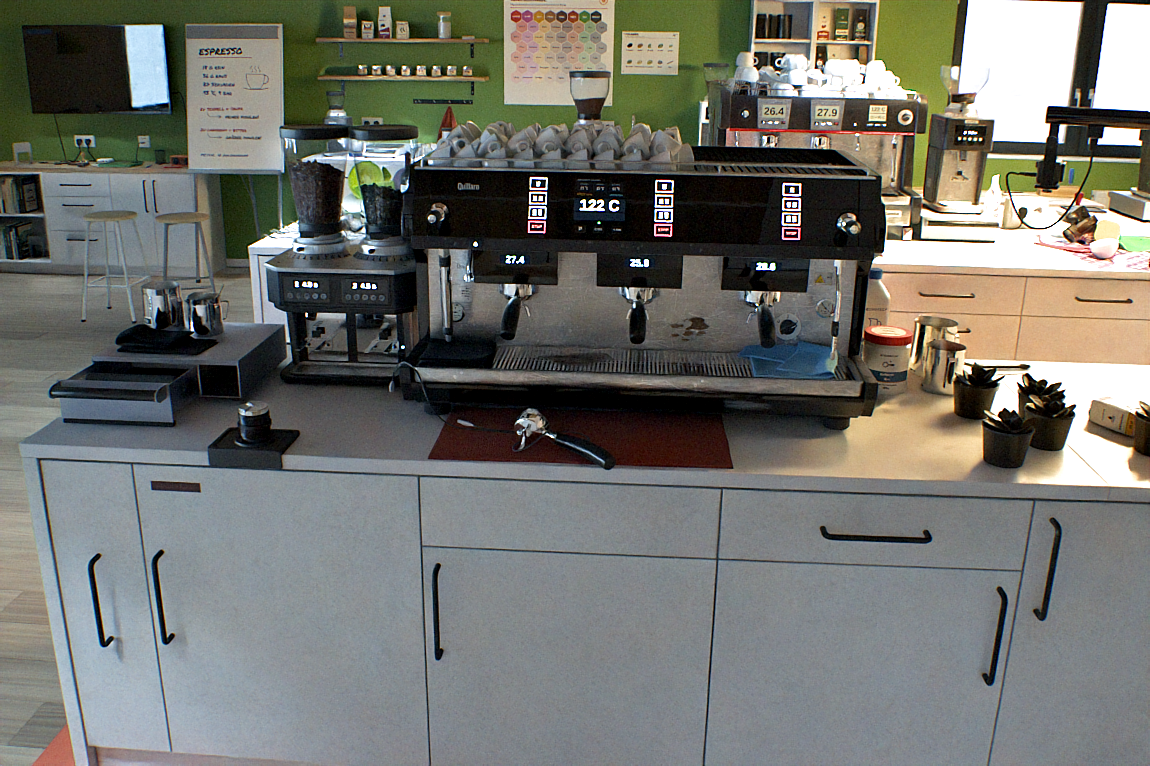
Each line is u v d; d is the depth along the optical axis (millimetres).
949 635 2065
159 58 7457
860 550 2021
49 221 7524
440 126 7516
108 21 7490
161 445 2078
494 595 2110
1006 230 4687
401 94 7509
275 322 4175
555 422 2225
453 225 2118
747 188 2084
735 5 7159
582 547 2062
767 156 2519
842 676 2111
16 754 2507
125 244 7537
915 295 3956
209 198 7617
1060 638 2050
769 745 2174
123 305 6797
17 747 2532
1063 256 4118
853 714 2137
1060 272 3883
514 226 2110
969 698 2106
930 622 2059
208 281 7492
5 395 5057
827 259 2074
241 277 7628
